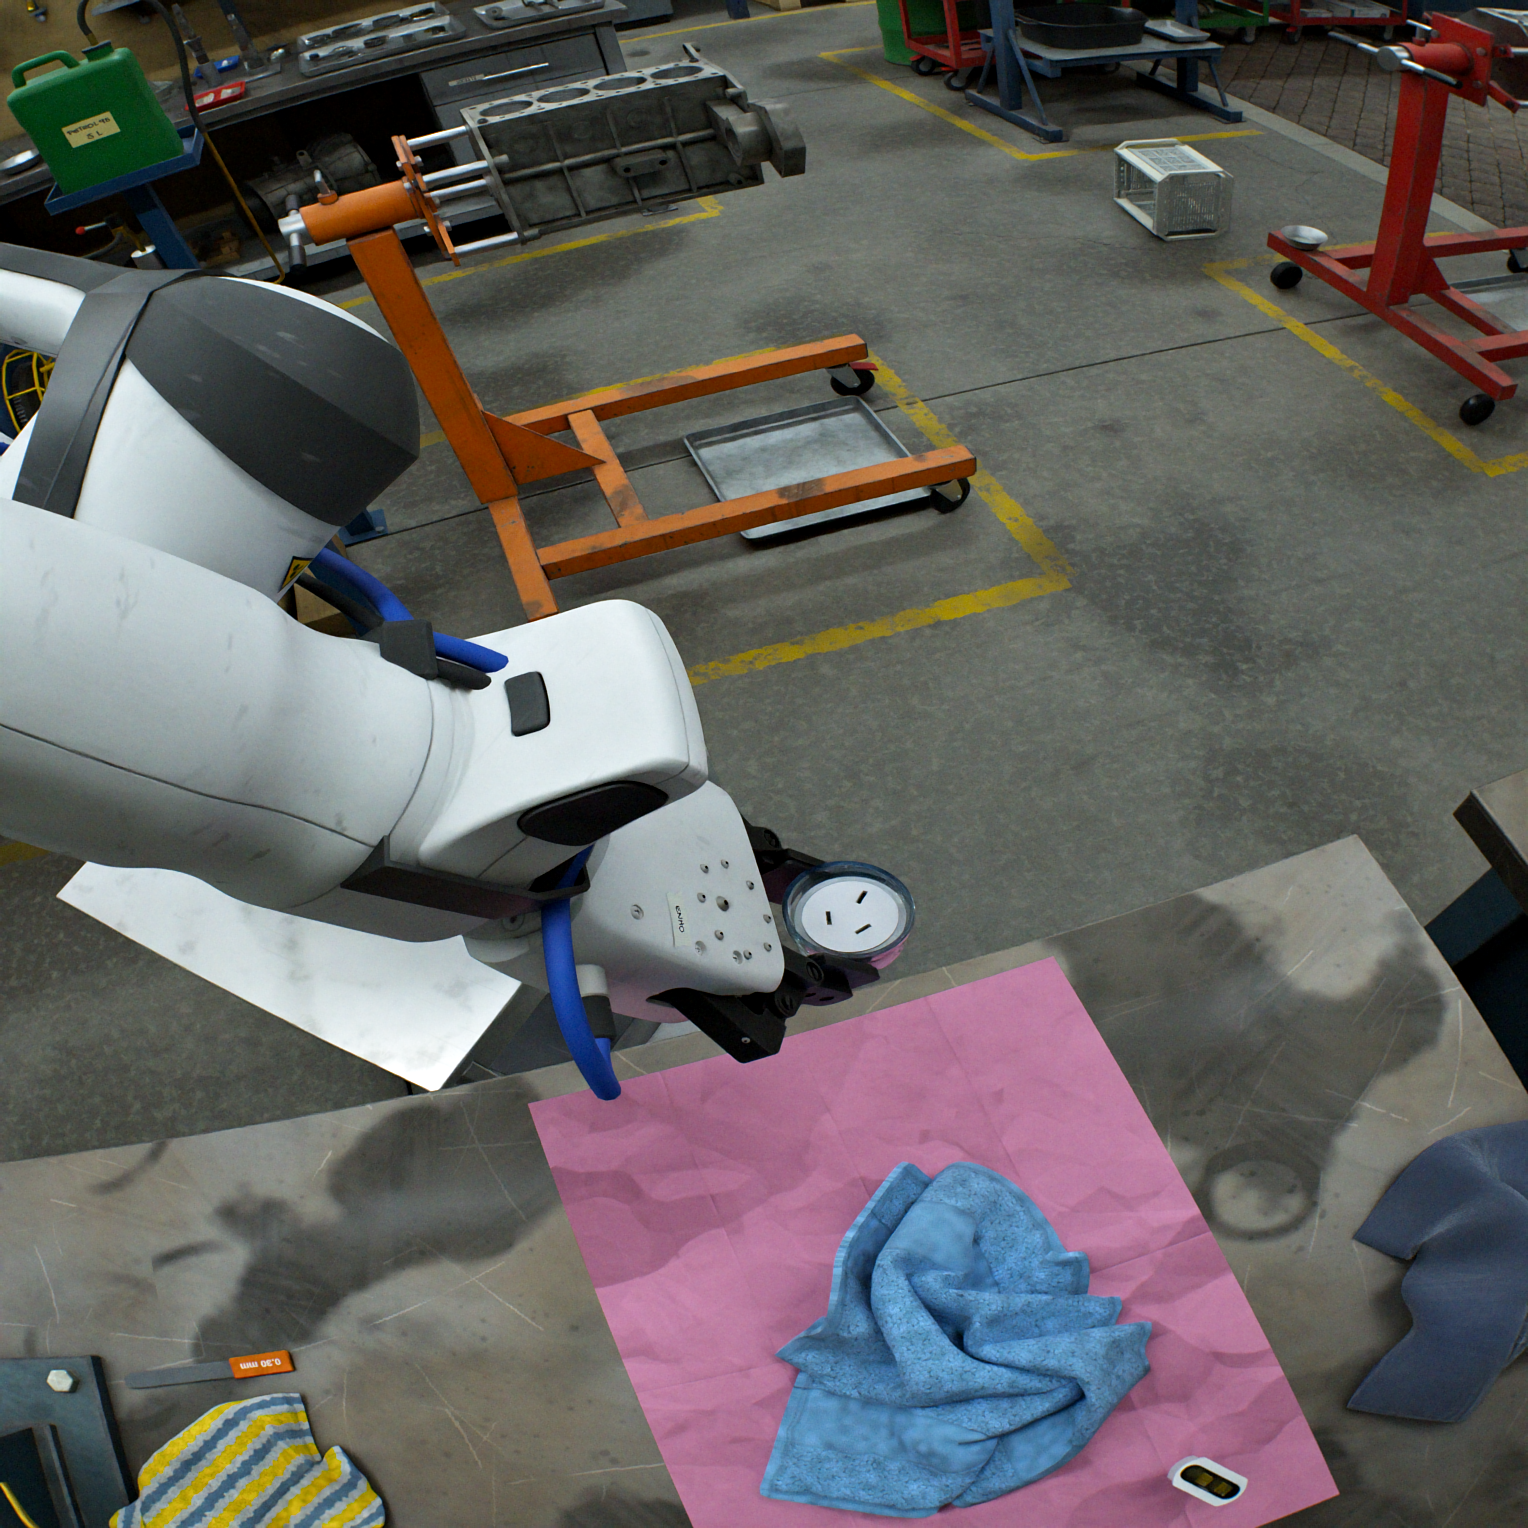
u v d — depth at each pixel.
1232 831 1.556
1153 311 2.423
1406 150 1.713
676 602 2.057
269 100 2.517
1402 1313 0.431
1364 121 3.077
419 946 0.865
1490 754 1.534
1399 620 1.734
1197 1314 0.463
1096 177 2.933
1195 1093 0.547
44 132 1.395
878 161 3.186
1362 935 0.583
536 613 1.871
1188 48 2.880
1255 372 2.220
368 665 0.274
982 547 2.014
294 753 0.246
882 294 2.634
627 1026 1.291
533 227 1.494
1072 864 1.577
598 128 1.441
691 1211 0.559
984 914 1.554
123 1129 1.547
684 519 1.958
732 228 2.999
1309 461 2.017
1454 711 1.598
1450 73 1.562
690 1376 0.494
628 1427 0.478
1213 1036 0.566
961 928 1.547
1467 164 2.801
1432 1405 0.372
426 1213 0.581
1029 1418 0.420
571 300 2.861
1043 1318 0.459
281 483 0.291
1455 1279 0.416
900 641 1.906
